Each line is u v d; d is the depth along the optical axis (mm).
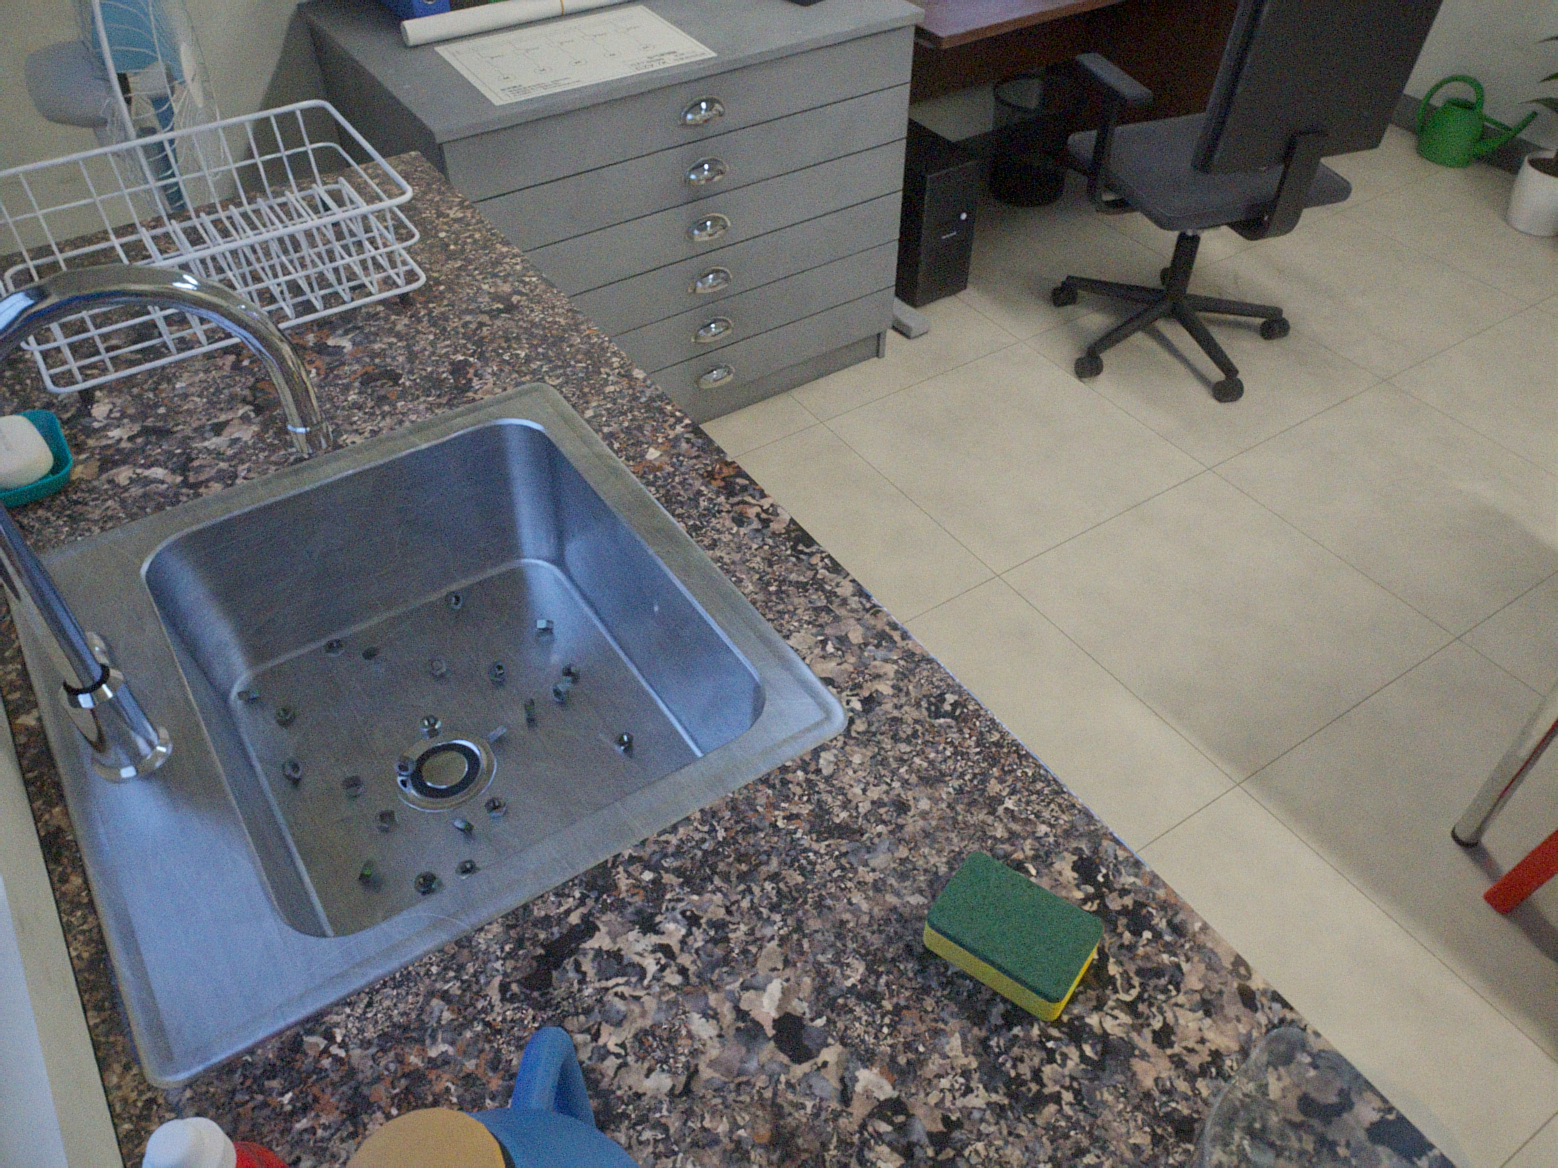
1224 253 3221
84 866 799
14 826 771
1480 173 3568
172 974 742
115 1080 697
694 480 1093
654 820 822
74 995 727
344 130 2428
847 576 1003
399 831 1021
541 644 1178
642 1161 665
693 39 2171
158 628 955
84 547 1022
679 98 2113
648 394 1190
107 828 819
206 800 836
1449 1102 1592
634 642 1136
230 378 1209
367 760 1075
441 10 2189
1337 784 1964
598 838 813
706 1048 711
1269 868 1849
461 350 1246
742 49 2139
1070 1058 707
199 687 985
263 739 1092
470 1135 324
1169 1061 706
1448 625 2224
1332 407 2717
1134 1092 693
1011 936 729
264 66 2338
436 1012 727
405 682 1142
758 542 1033
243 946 756
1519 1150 1547
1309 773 1980
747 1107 686
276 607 1131
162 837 814
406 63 2090
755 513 1060
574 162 2072
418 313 1298
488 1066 703
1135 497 2488
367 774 1064
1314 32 2137
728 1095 691
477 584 1239
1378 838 1889
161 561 1030
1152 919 773
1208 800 1940
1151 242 3264
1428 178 3543
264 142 2421
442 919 769
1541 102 3227
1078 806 836
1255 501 2479
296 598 1138
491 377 1211
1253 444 2618
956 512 2453
